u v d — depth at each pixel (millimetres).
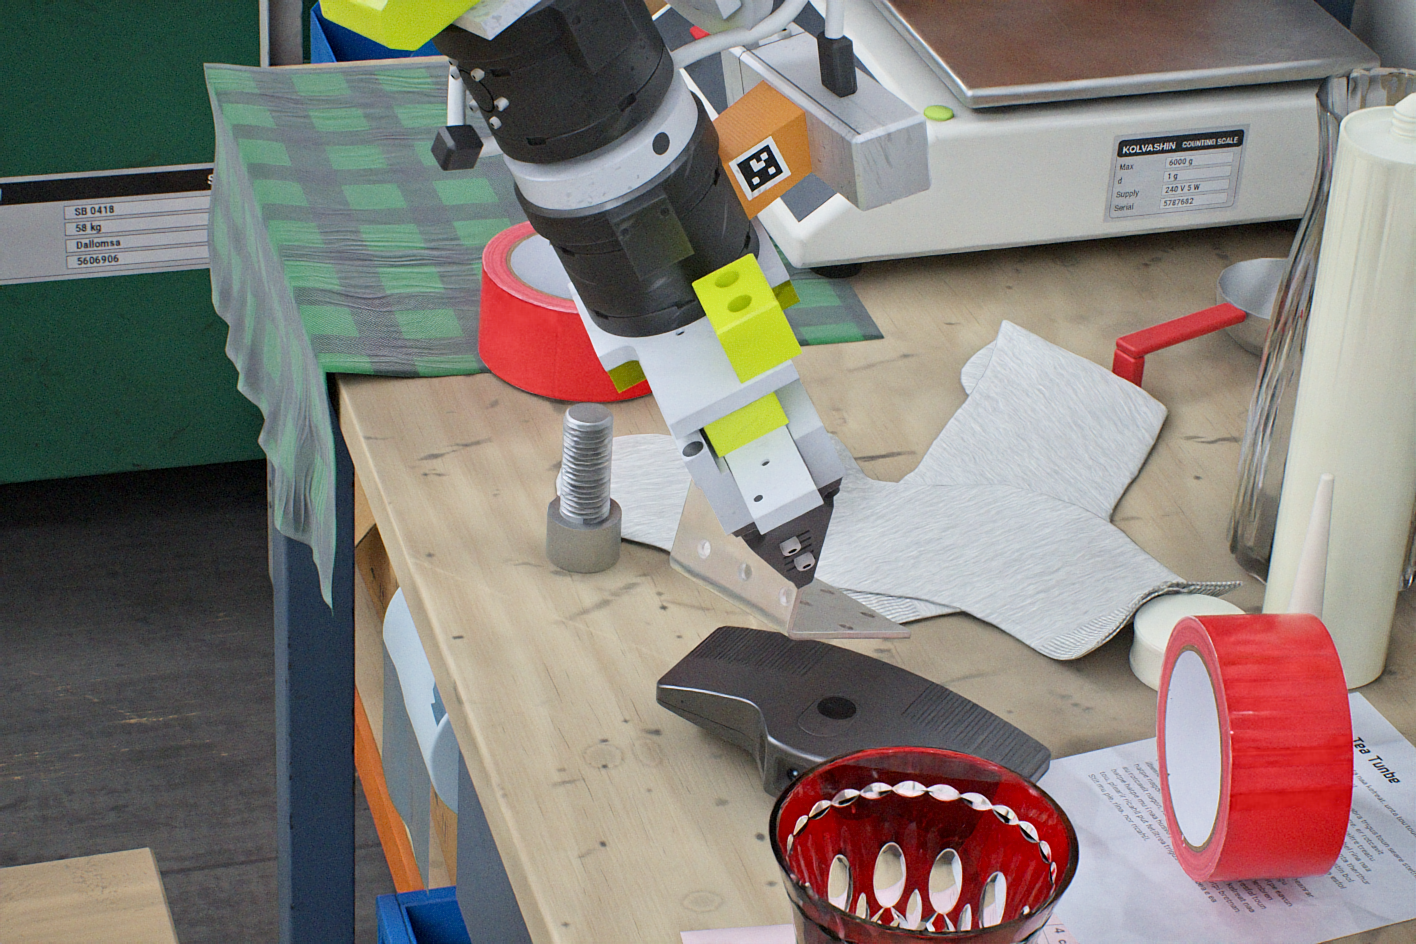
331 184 1601
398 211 1583
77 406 2903
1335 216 1198
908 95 1545
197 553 3014
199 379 2924
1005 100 1522
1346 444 1228
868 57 1581
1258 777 1116
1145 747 1240
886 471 1404
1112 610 1316
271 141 1629
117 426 2924
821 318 1516
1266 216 1597
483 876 1297
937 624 1305
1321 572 1221
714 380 963
